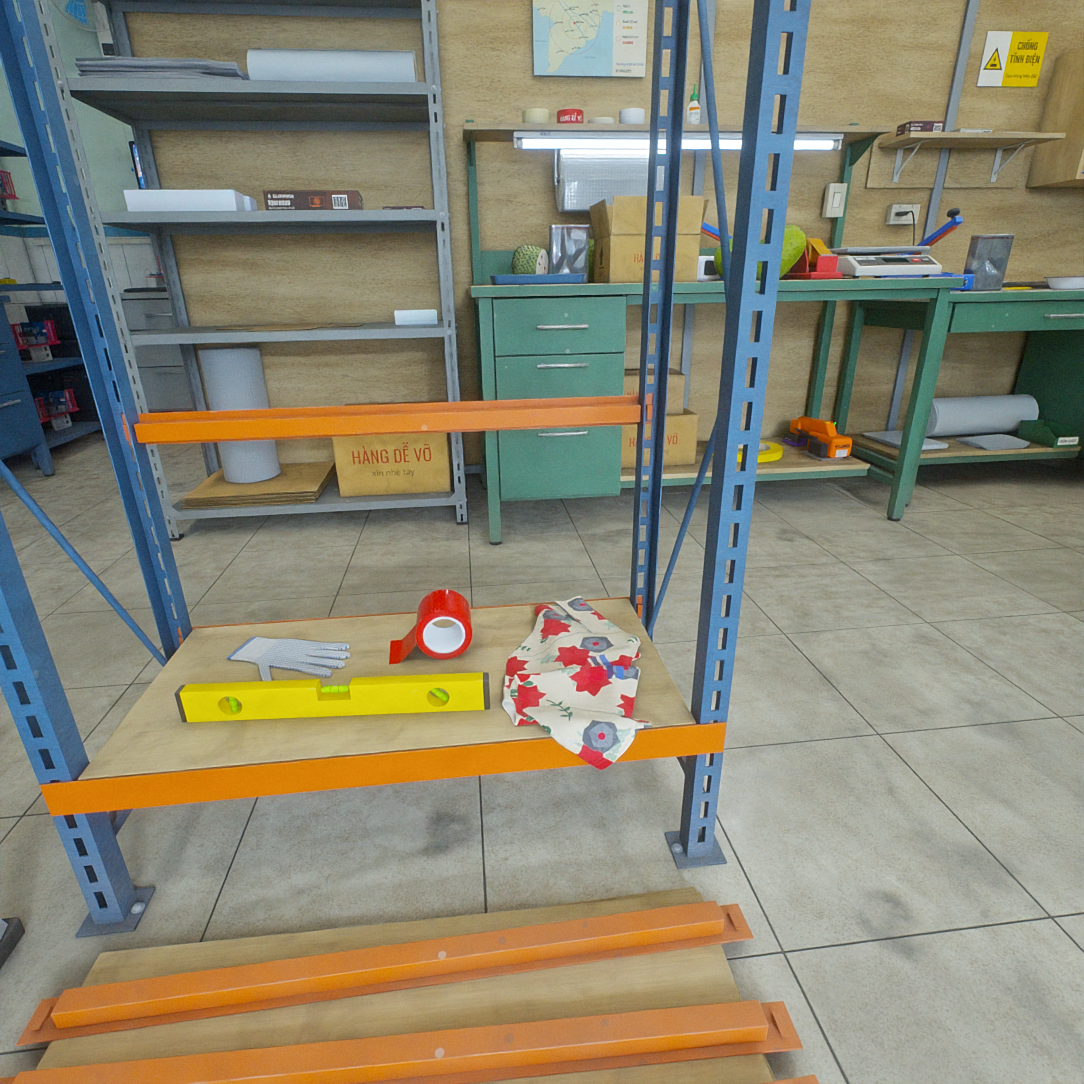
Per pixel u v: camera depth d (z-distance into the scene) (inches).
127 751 34.19
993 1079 28.33
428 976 31.94
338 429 41.58
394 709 36.70
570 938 32.50
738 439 29.53
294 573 80.30
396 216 79.69
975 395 119.49
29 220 130.97
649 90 95.13
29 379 156.67
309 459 109.61
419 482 95.72
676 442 98.03
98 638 65.99
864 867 38.66
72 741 32.41
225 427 40.72
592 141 88.77
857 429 119.29
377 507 93.37
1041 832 40.87
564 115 87.24
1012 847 39.83
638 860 39.42
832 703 53.71
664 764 47.25
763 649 61.79
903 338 113.61
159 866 39.61
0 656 29.31
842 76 97.38
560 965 32.36
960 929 34.94
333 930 34.45
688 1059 28.34
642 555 83.71
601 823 42.17
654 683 39.17
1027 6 96.76
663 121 38.06
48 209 35.34
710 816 38.25
